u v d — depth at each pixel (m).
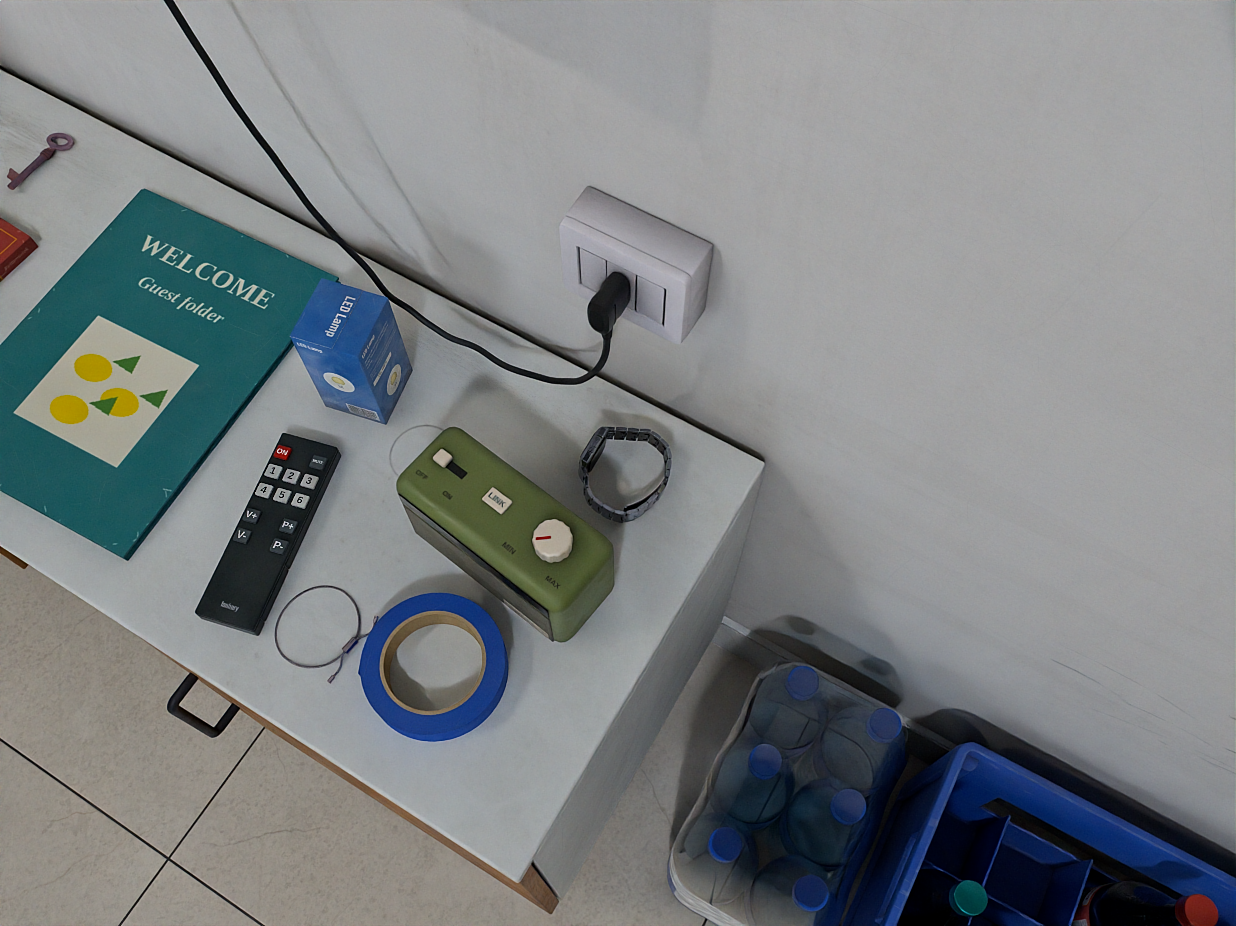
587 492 0.891
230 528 0.906
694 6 0.576
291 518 0.891
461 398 0.959
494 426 0.947
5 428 0.937
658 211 0.742
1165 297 0.565
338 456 0.927
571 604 0.783
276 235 1.039
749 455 0.933
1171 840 1.166
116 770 1.368
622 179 0.734
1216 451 0.639
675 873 1.130
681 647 1.036
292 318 0.985
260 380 0.959
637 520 0.907
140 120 1.083
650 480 0.923
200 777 1.364
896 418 0.791
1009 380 0.688
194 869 1.316
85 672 1.424
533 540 0.780
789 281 0.727
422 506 0.811
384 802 1.067
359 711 0.838
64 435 0.934
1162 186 0.512
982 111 0.532
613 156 0.719
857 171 0.611
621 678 0.848
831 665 1.293
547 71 0.685
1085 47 0.476
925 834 1.072
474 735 0.830
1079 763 1.130
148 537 0.903
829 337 0.754
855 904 1.272
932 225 0.613
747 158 0.651
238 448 0.939
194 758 1.374
